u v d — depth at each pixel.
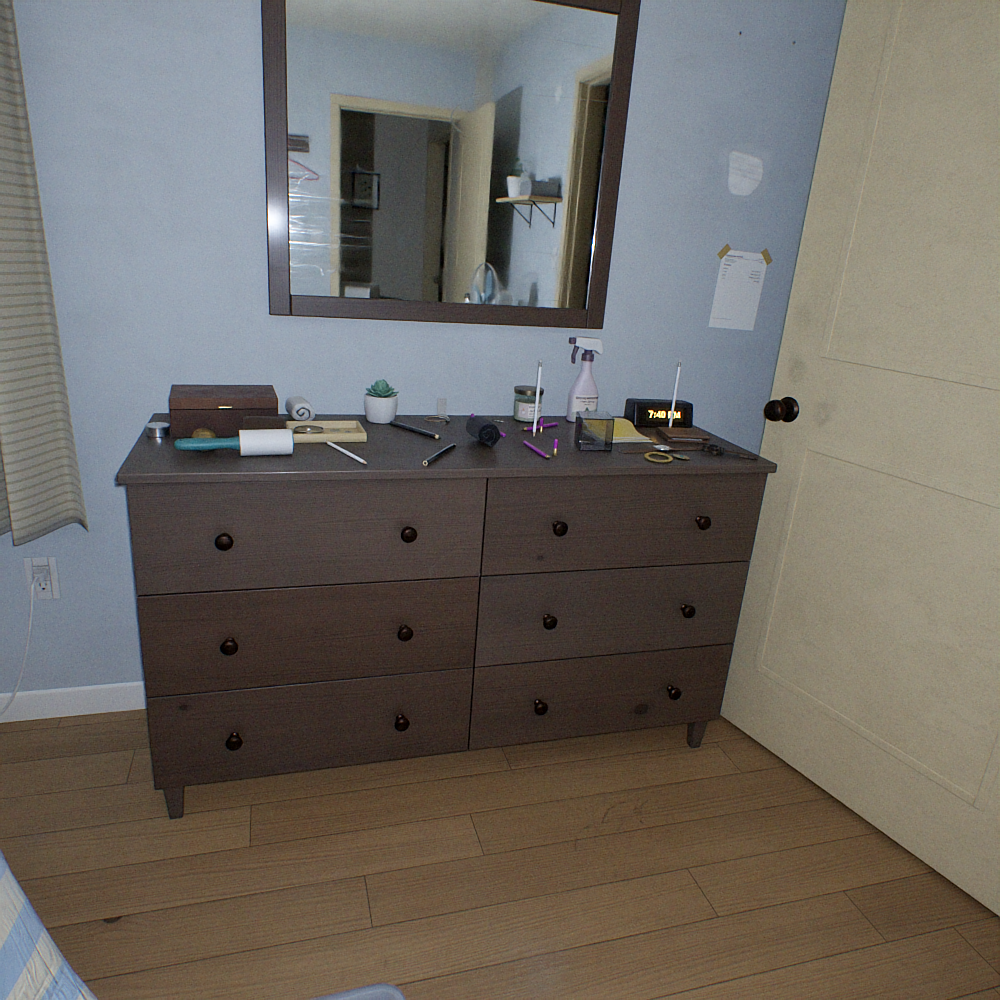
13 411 1.532
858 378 1.686
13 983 0.819
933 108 1.488
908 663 1.659
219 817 1.669
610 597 1.744
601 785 1.860
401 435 1.737
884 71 1.559
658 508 1.699
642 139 1.889
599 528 1.673
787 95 1.955
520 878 1.569
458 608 1.641
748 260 2.079
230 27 1.573
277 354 1.816
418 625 1.627
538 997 1.324
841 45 1.636
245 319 1.770
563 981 1.356
